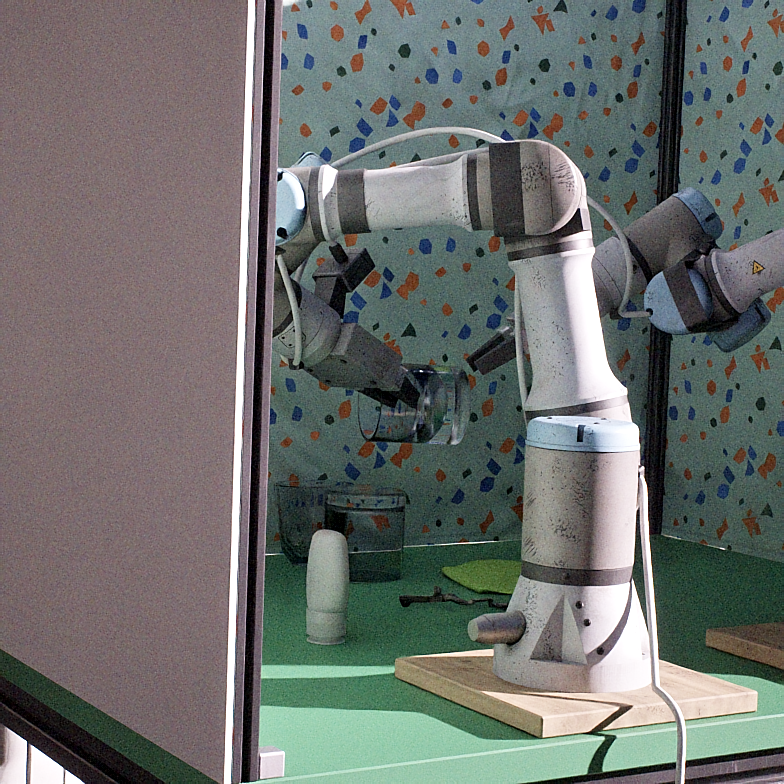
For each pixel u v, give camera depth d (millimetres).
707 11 2300
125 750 1347
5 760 2291
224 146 1184
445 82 2181
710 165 2296
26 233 1506
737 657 1645
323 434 2135
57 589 1449
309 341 1660
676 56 2331
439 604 1844
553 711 1352
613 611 1429
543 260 1542
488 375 2247
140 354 1304
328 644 1634
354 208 1481
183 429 1241
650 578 1452
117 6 1337
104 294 1361
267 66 1170
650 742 1373
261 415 1183
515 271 1570
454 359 2219
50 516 1461
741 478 2250
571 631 1423
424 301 2191
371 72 2128
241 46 1162
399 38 2144
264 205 1176
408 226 1495
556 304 1547
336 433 2144
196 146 1221
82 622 1403
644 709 1383
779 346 2191
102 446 1366
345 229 1495
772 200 2200
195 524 1225
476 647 1646
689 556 2209
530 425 1454
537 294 1553
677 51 2337
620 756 1359
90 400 1386
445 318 2208
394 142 1640
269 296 1179
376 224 1491
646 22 2327
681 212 1825
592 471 1420
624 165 2327
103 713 1383
